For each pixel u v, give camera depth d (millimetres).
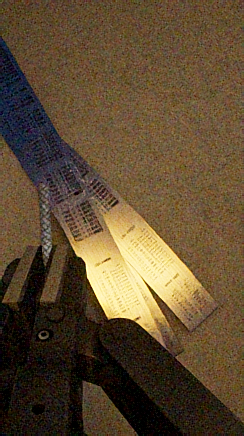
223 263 166
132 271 168
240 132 155
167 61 150
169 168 160
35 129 156
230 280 167
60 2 146
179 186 162
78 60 153
